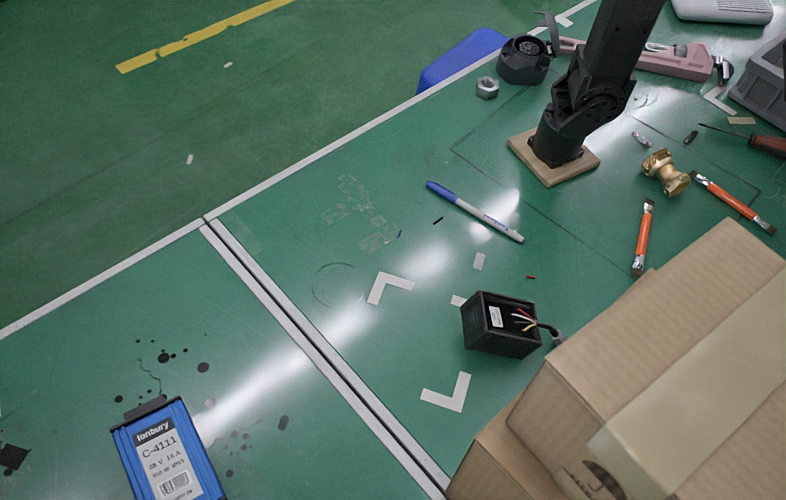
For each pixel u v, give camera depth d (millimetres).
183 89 2044
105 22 2211
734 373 399
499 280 741
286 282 720
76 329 670
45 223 1710
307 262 737
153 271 717
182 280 712
